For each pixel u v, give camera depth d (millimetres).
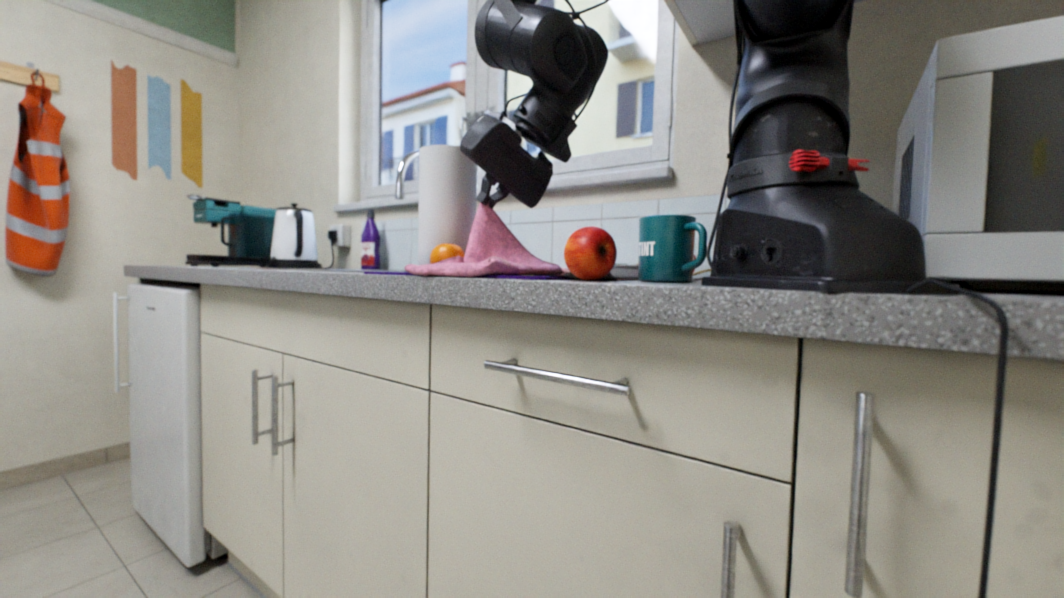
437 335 689
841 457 394
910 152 599
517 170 734
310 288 827
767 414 427
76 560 1324
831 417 398
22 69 1698
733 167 502
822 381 401
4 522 1496
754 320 396
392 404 757
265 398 1027
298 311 931
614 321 516
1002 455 336
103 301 1948
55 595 1178
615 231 1125
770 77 470
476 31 681
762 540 432
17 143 1638
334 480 867
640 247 635
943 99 460
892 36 810
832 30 466
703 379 460
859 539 353
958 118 454
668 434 483
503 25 642
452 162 783
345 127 1852
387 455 768
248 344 1083
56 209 1690
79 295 1883
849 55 847
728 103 972
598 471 533
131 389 1517
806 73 450
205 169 2245
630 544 512
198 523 1266
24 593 1177
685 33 956
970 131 449
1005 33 432
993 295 387
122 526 1507
